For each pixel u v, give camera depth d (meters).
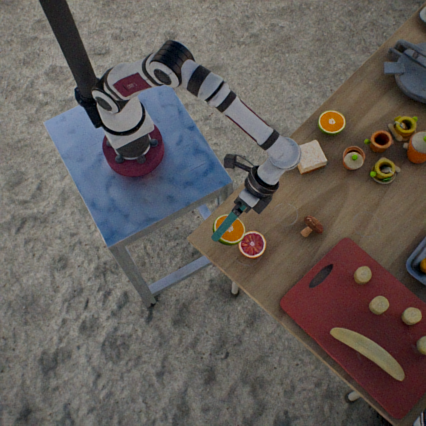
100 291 2.157
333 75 2.497
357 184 1.495
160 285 2.011
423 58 1.596
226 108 1.020
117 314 2.118
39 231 2.269
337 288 1.374
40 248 2.240
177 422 1.958
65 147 1.577
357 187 1.491
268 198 1.154
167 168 1.534
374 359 1.279
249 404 1.969
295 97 2.462
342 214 1.463
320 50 2.555
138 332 2.088
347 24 2.604
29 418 1.988
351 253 1.407
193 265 2.034
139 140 1.437
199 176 1.520
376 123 1.565
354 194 1.484
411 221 1.446
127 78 1.140
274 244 1.439
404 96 1.595
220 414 1.961
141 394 2.000
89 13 2.707
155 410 1.977
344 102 1.598
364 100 1.597
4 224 2.289
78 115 1.617
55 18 1.132
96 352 2.066
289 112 2.433
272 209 1.478
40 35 2.668
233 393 1.986
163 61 0.996
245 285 1.400
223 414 1.961
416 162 1.498
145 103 1.622
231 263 1.425
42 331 2.107
